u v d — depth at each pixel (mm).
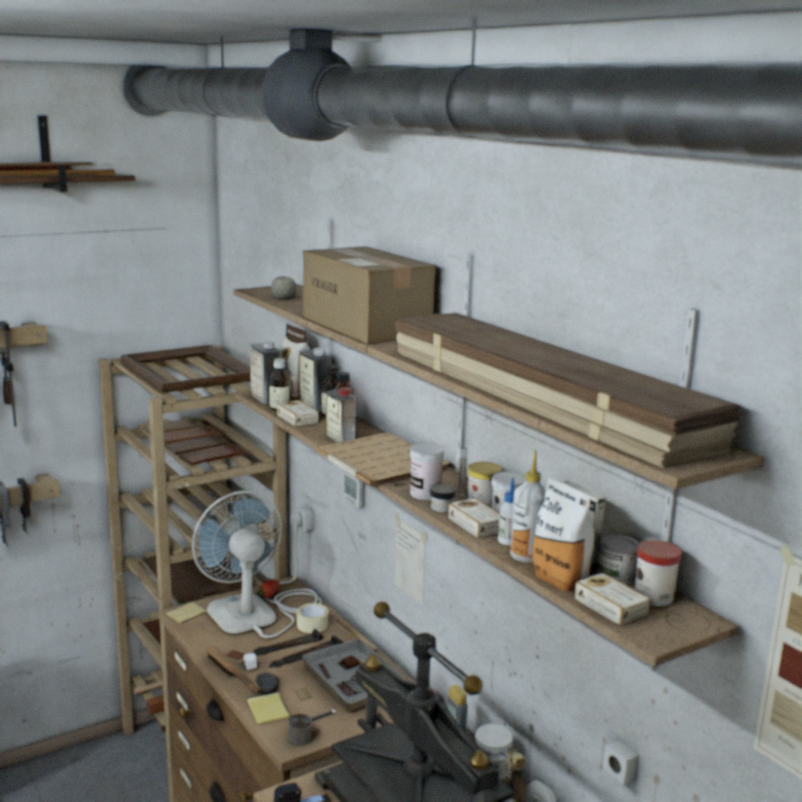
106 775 3756
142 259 3546
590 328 2080
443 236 2476
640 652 1756
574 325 2120
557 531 1933
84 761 3830
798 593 1734
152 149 3458
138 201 3482
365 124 2213
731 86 1358
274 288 2898
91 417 3604
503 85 1755
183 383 3203
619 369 1945
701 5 1509
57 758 3843
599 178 1996
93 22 2366
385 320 2440
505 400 2016
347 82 2195
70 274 3425
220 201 3613
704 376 1842
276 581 3316
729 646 1885
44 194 3307
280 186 3191
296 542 3354
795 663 1761
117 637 3864
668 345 1905
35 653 3738
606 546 1974
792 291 1659
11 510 3540
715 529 1873
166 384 3174
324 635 3099
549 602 2328
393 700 2301
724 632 1819
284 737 2608
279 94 2359
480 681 2059
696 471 1661
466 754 2126
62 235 3375
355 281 2432
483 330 2232
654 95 1465
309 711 2720
